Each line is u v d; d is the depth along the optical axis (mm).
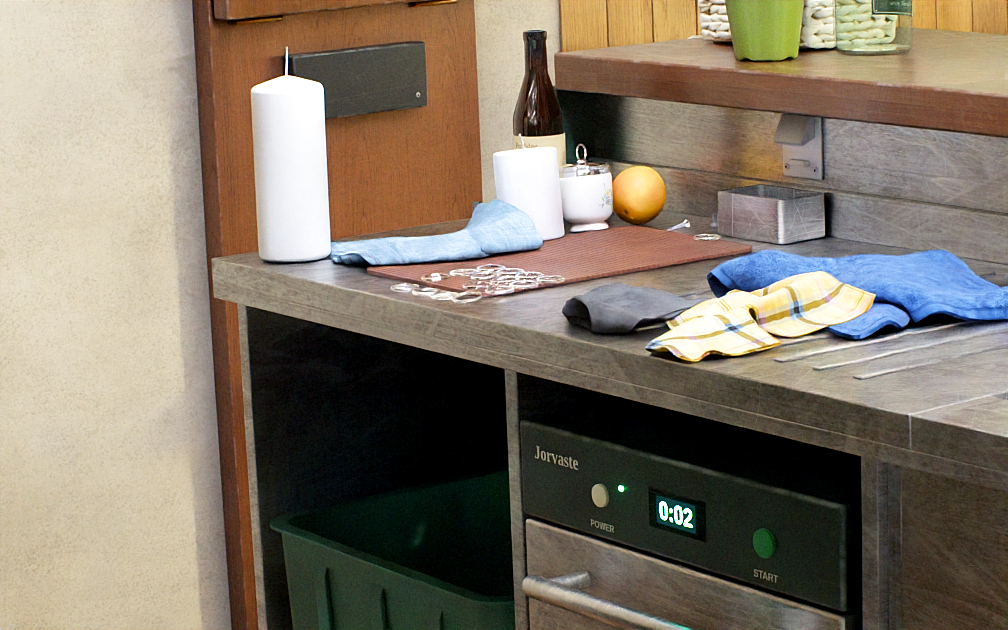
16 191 3788
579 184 3012
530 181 2958
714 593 2382
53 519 3894
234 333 3982
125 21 3857
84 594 3942
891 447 2131
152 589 4012
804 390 2208
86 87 3834
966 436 2060
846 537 2235
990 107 2654
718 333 2398
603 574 2513
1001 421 2070
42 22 3776
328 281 2803
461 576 3178
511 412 2604
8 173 3777
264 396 3023
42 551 3890
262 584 3057
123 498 3961
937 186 2817
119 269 3907
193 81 3939
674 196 3157
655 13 4437
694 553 2397
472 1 4160
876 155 2885
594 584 2527
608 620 2415
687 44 3269
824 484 2297
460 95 4171
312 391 3061
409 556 3131
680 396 2341
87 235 3867
